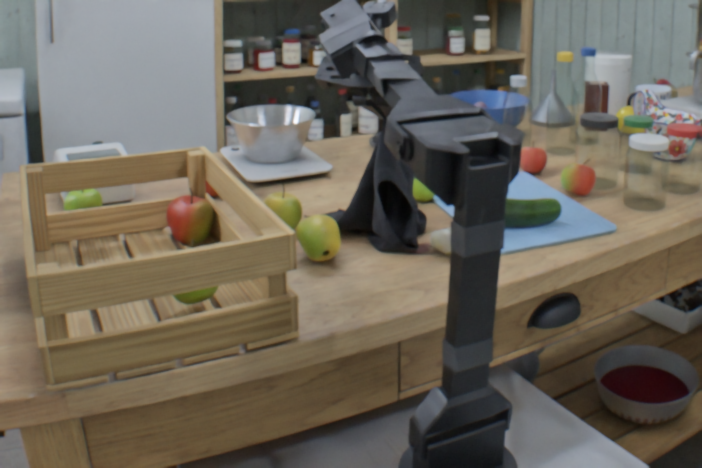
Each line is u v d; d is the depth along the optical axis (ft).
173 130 7.128
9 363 1.893
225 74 8.082
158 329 1.973
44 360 1.763
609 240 3.193
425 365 2.678
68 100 6.498
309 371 2.385
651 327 5.811
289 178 3.974
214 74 7.896
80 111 6.571
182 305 2.372
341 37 2.585
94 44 6.618
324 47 2.586
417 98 2.145
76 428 1.904
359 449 2.406
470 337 1.892
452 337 1.886
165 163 3.070
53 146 6.430
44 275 1.767
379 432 2.519
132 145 6.888
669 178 4.125
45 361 1.765
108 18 6.683
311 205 3.602
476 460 1.962
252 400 2.263
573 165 3.822
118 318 2.225
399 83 2.268
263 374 2.180
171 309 2.334
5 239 2.825
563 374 5.115
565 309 3.006
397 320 2.469
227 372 2.107
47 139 6.394
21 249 2.747
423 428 1.868
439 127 1.980
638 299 3.413
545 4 10.317
